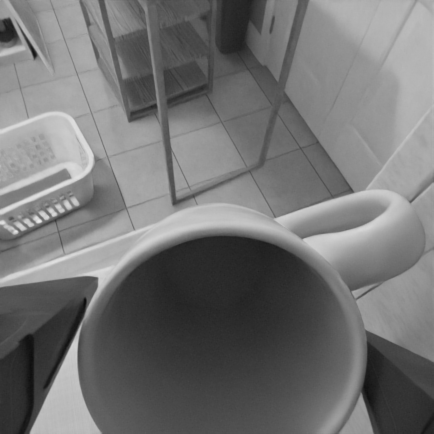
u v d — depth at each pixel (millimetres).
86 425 382
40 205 1457
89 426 382
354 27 1390
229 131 1904
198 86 1961
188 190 1728
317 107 1794
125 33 1509
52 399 392
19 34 1929
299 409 124
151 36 912
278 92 1374
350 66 1484
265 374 150
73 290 108
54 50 2127
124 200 1688
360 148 1598
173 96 1932
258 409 135
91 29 1842
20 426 82
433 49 1124
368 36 1341
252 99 2016
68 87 1998
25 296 95
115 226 1625
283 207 1707
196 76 1988
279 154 1849
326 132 1795
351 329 104
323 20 1544
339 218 151
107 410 108
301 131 1926
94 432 379
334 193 1756
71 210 1635
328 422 110
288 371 142
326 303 122
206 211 114
